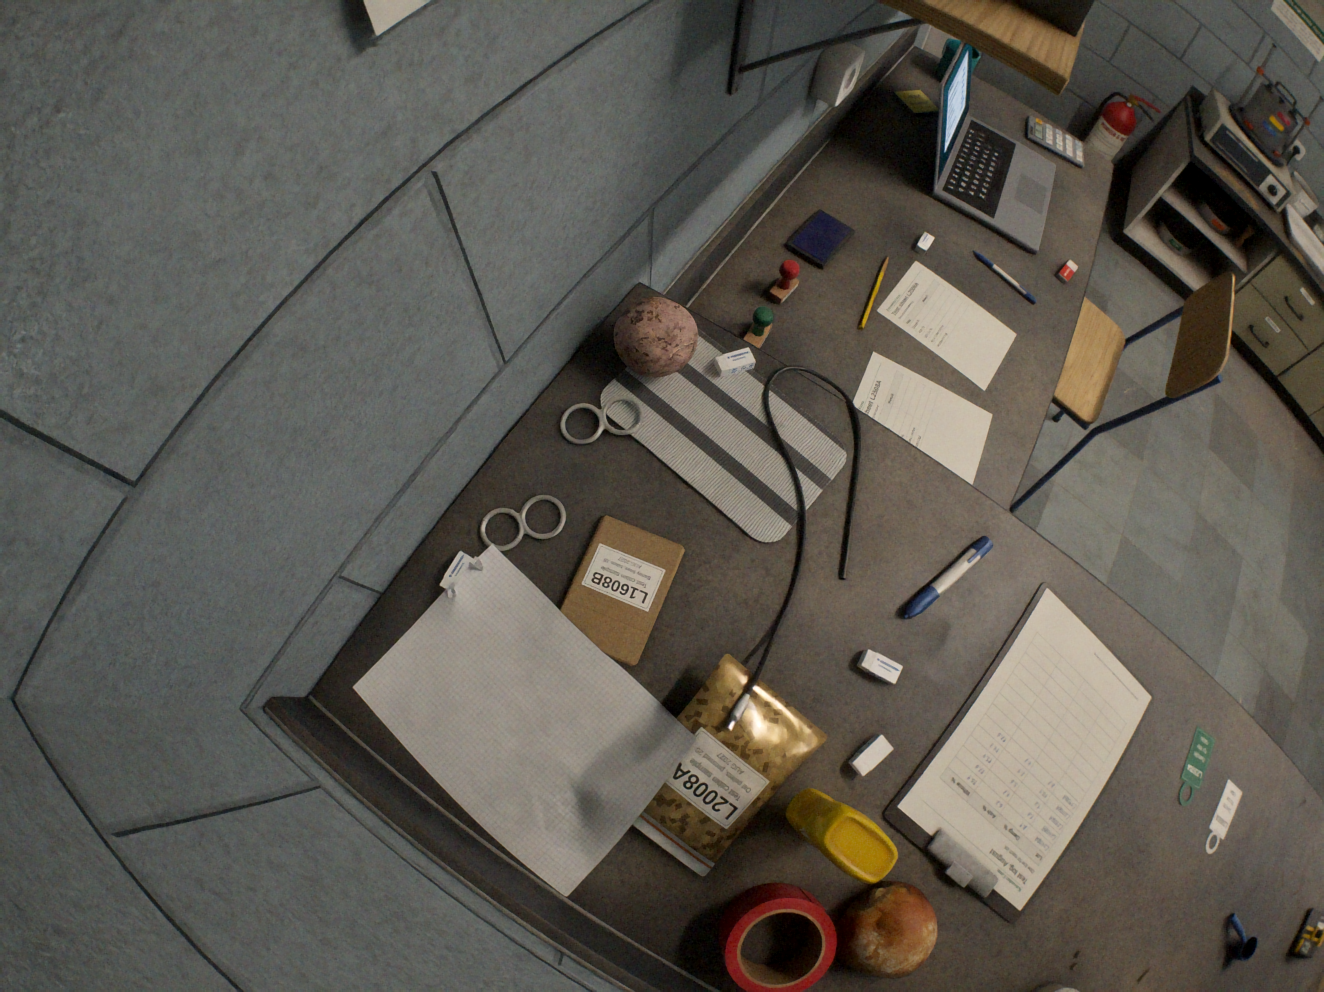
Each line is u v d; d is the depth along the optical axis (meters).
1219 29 0.964
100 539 0.256
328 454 0.405
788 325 0.866
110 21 0.117
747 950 0.495
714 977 0.487
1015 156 0.973
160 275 0.214
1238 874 0.458
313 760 0.488
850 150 0.981
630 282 0.694
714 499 0.620
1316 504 1.516
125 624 0.300
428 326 0.421
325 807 0.425
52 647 0.249
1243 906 0.438
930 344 0.856
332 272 0.309
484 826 0.535
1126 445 1.594
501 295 0.480
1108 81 1.622
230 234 0.235
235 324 0.270
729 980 0.486
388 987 0.270
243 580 0.391
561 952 0.441
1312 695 1.299
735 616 0.590
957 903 0.497
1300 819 0.461
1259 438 1.601
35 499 0.207
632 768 0.523
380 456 0.466
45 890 0.149
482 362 0.520
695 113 0.552
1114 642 0.567
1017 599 0.586
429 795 0.544
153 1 0.126
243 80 0.188
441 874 0.451
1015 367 0.846
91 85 0.130
